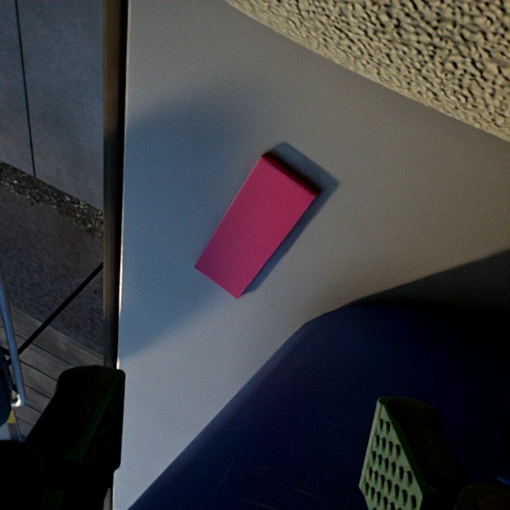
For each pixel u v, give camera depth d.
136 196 0.318
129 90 0.275
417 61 0.164
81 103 1.538
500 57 0.150
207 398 0.420
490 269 0.254
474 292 0.265
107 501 0.643
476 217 0.241
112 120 0.290
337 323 0.285
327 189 0.264
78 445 0.105
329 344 0.268
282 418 0.226
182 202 0.307
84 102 1.531
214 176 0.286
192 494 0.202
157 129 0.283
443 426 0.221
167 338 0.393
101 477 0.119
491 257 0.250
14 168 1.832
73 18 1.380
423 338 0.260
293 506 0.187
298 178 0.266
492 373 0.249
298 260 0.298
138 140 0.292
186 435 0.469
